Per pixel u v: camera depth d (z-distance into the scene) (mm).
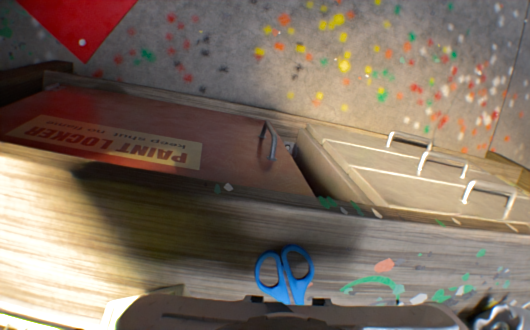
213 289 327
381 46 1138
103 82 846
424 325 159
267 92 1138
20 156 269
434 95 1223
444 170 793
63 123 547
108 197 282
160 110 778
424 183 641
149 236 299
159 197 289
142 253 304
